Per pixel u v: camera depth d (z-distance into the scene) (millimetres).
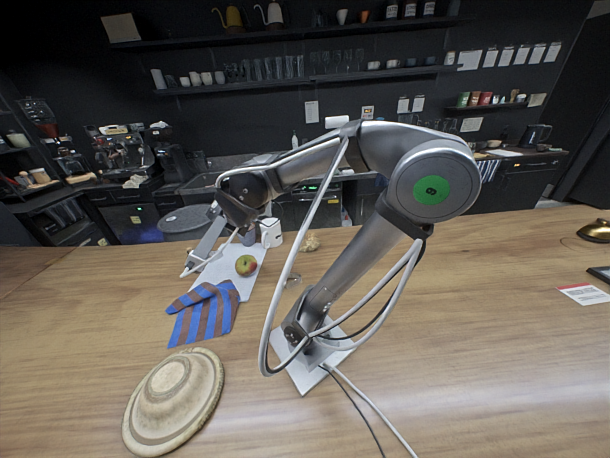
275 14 1594
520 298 552
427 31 1820
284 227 2100
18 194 1550
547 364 419
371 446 339
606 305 518
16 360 508
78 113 1993
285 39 1743
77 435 378
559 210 911
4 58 1759
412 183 174
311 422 370
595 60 2362
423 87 2039
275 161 248
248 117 2090
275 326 535
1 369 492
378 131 198
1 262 884
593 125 2445
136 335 542
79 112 1989
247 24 1733
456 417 361
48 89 1884
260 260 767
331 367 423
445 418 361
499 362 428
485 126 2262
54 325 588
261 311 577
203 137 2163
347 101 2066
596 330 468
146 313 600
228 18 1598
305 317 385
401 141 198
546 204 2816
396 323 518
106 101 1955
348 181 2226
